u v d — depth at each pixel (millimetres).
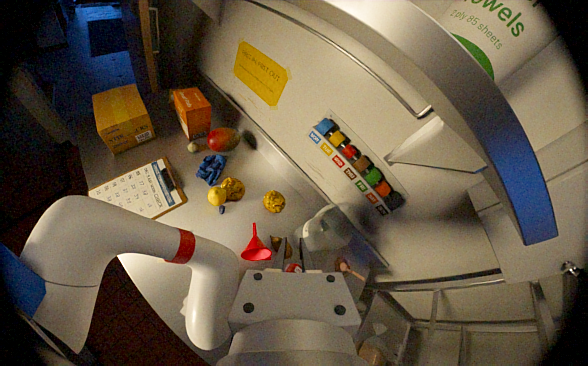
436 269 447
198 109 477
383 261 587
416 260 494
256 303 69
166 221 402
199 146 579
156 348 593
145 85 746
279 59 422
